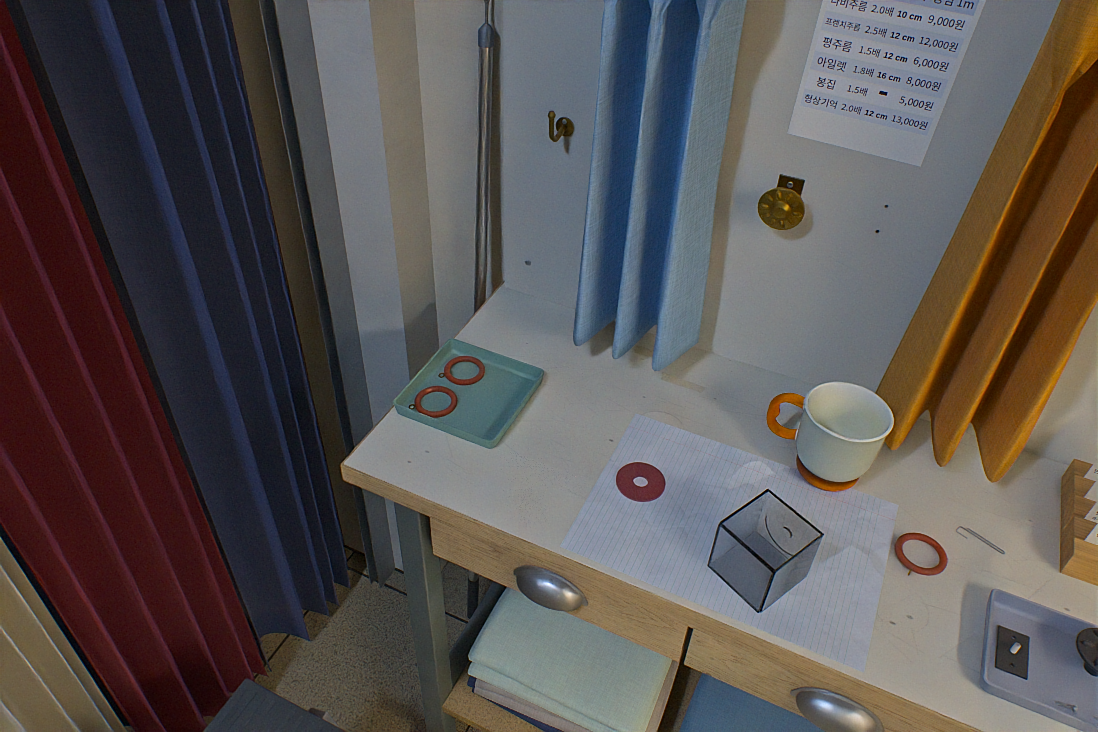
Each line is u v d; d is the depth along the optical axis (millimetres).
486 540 981
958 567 936
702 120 881
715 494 1004
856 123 919
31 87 876
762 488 1013
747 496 1003
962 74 844
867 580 919
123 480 1146
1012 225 868
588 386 1141
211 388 1279
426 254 1378
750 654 961
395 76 1141
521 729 1422
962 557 946
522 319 1246
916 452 1065
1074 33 670
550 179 1144
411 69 1170
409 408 1091
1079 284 817
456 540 1098
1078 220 837
